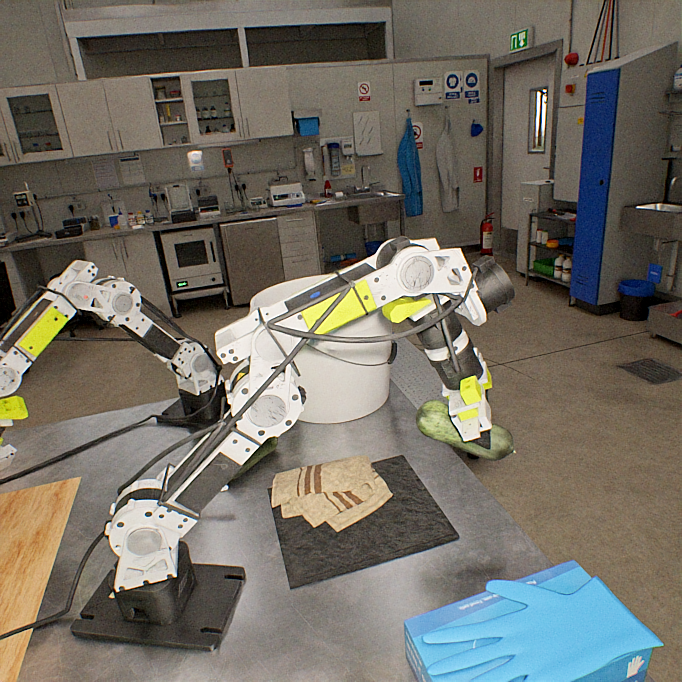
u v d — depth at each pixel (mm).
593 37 4075
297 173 5385
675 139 3465
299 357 1022
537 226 4710
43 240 4325
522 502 2107
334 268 5434
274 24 7285
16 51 7507
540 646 514
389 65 5255
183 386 1134
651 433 2465
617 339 3526
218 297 5439
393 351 1133
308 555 743
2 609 696
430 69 5385
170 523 603
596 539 1880
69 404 3349
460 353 631
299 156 5329
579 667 486
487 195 6090
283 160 5299
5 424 806
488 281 622
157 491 633
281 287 1223
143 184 4983
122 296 925
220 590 689
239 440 596
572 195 4373
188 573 682
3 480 986
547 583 588
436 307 599
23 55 7550
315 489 835
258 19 7205
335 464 887
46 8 7424
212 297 5461
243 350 558
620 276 3877
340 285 582
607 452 2361
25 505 913
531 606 560
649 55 3292
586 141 3666
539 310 4199
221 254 5462
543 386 3005
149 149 4761
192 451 648
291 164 5335
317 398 1061
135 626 644
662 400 2735
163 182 5025
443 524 777
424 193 5862
